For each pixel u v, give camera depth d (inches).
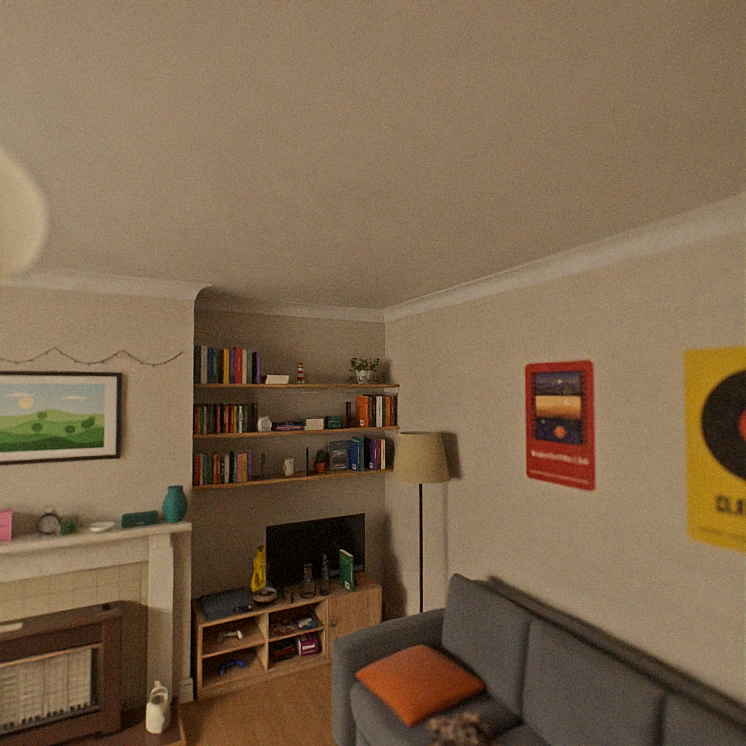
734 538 64.71
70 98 40.64
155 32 33.14
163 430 110.40
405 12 31.41
